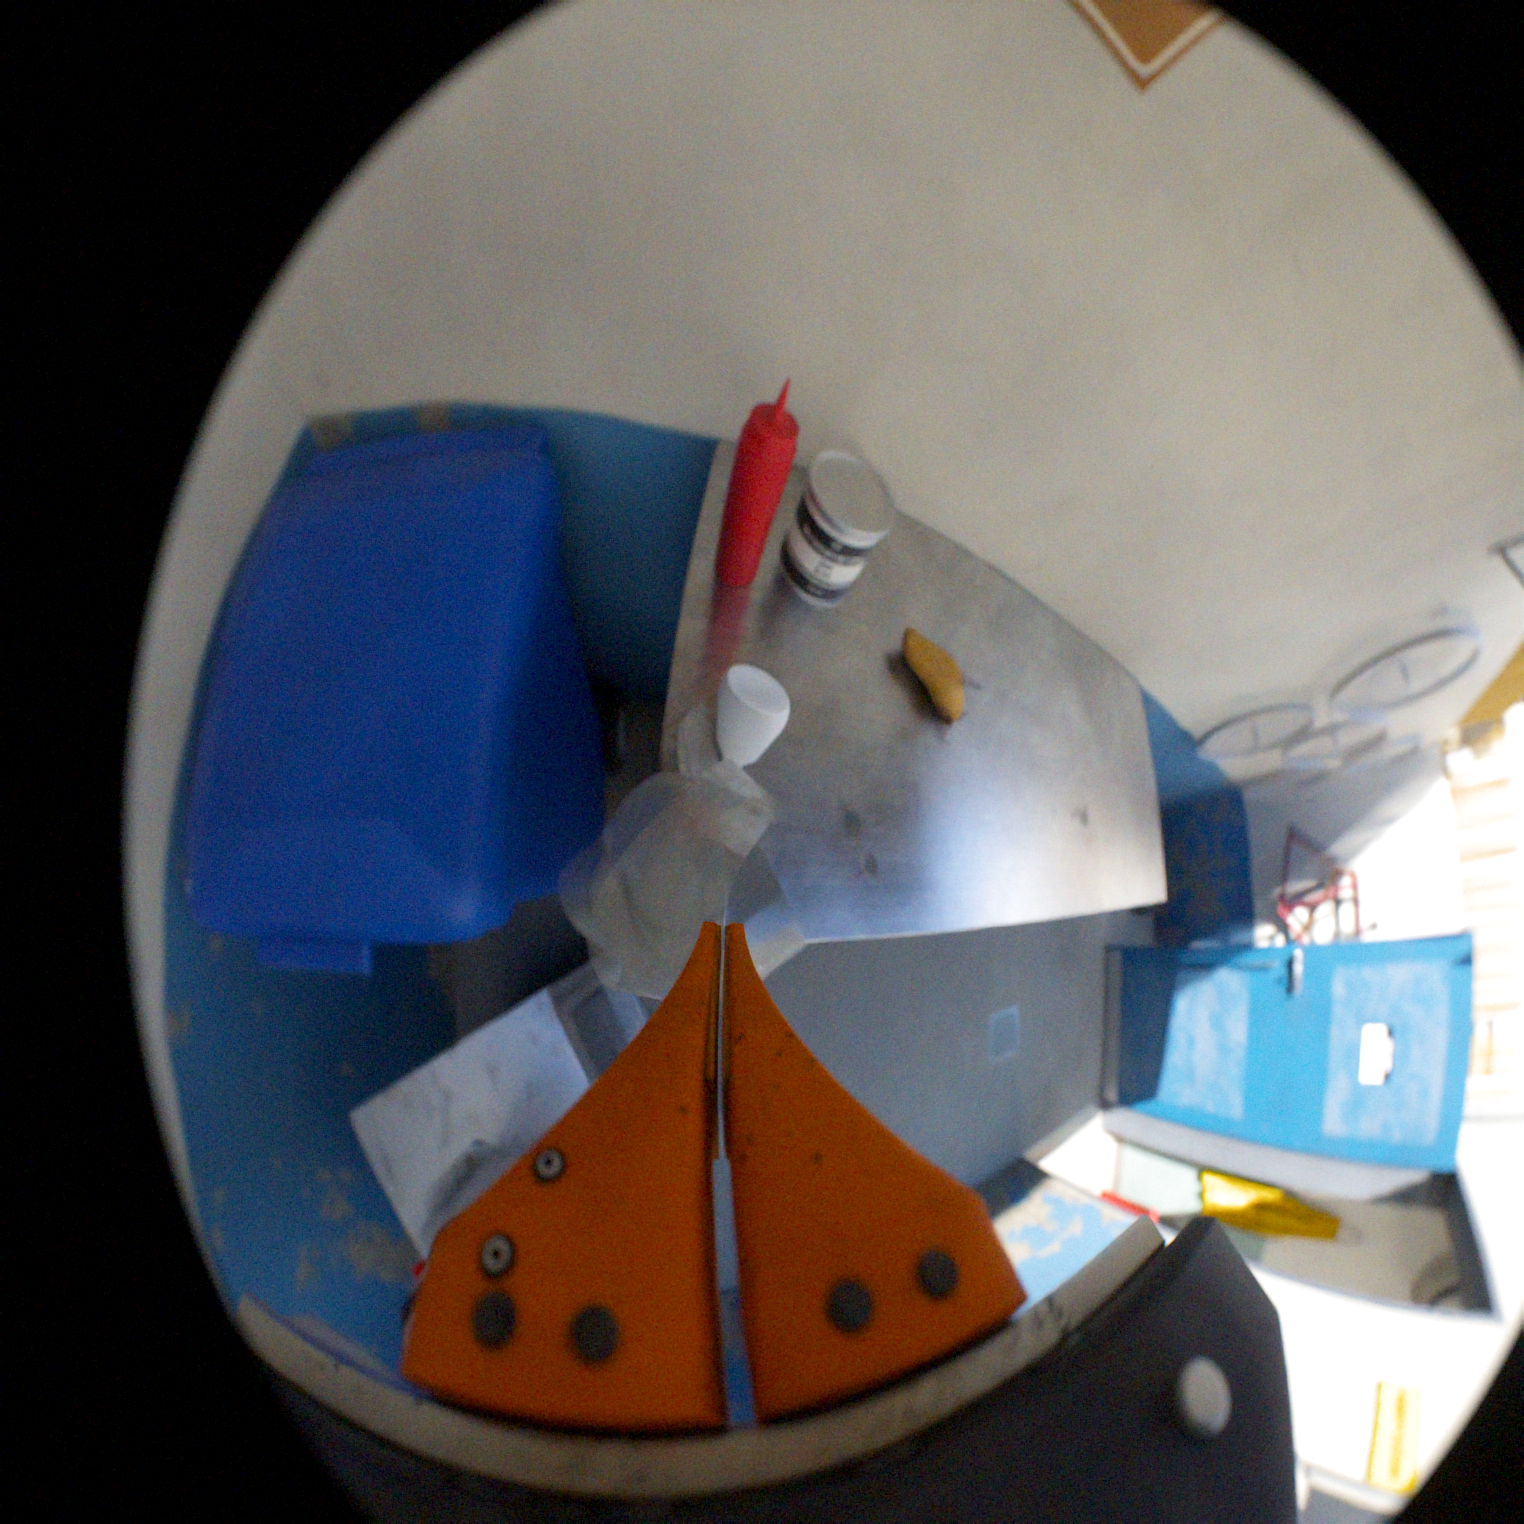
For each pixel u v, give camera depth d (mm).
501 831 266
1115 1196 1934
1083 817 673
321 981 233
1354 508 278
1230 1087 1352
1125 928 2385
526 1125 320
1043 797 611
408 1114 230
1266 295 130
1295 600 524
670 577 624
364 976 343
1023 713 612
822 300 257
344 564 128
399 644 175
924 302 260
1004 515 536
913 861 459
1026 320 264
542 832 422
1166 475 400
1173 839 2564
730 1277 933
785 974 1198
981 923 504
